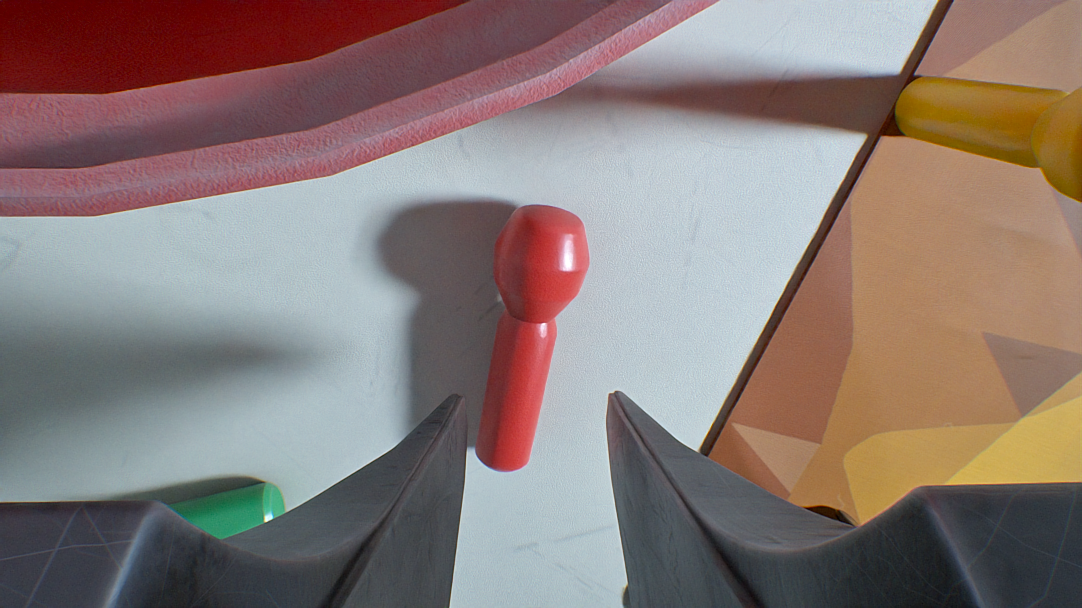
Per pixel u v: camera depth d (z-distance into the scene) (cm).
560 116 16.8
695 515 8.2
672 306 18.8
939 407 20.6
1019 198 18.4
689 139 17.3
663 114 17.0
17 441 18.4
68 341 17.6
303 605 5.7
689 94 16.9
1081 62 17.3
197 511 18.3
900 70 17.1
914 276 19.0
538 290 15.9
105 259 17.0
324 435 19.2
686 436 20.3
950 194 18.2
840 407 20.2
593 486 20.6
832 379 19.9
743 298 18.9
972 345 19.9
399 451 10.7
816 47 16.8
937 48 16.9
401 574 8.8
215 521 18.2
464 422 14.7
